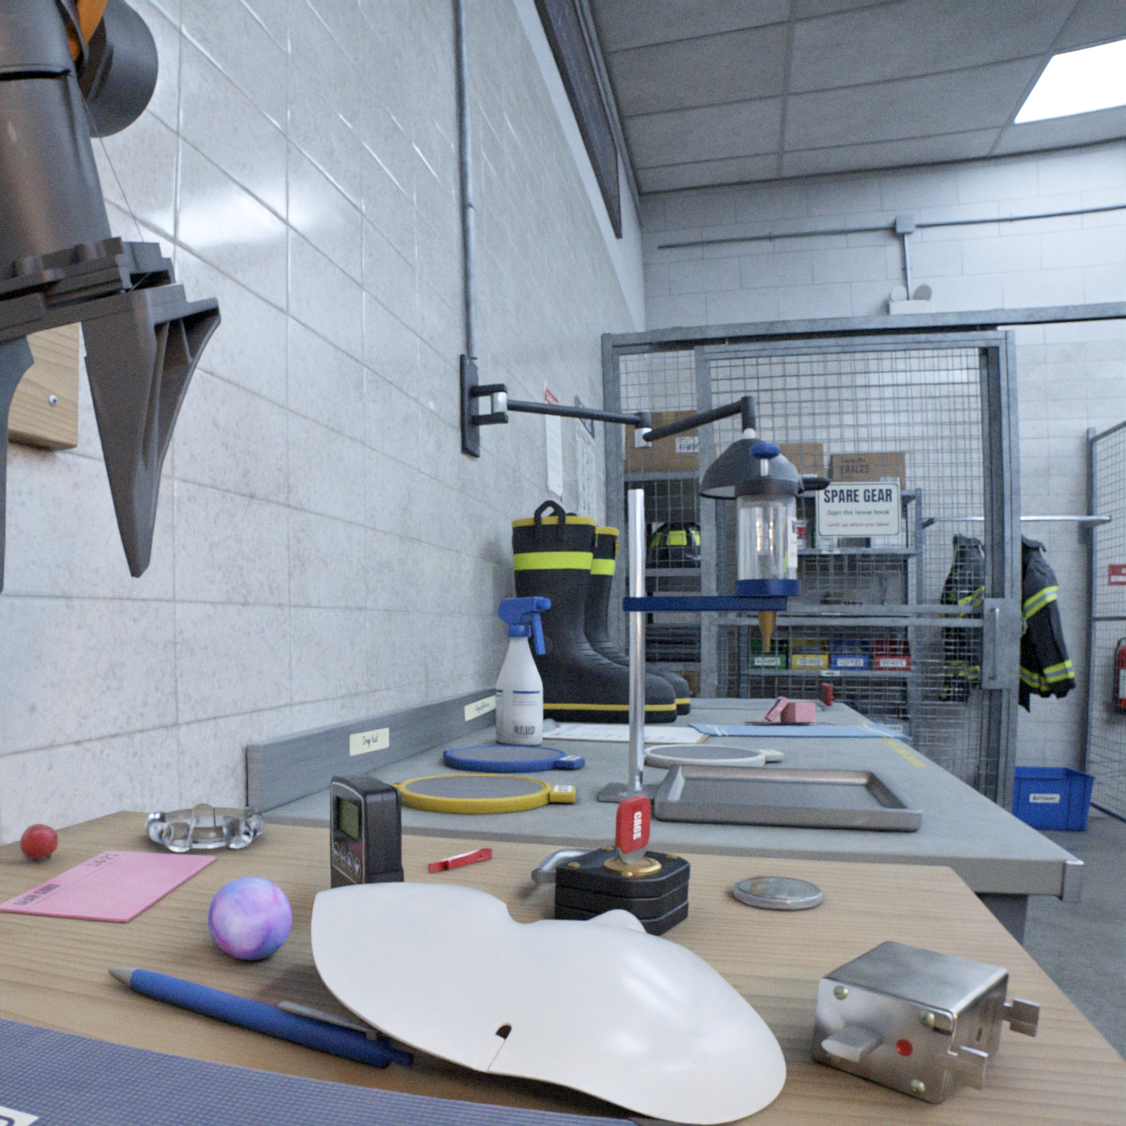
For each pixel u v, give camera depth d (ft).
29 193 0.796
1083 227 13.980
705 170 15.885
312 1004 1.077
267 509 3.052
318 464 3.410
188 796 2.643
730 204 16.426
